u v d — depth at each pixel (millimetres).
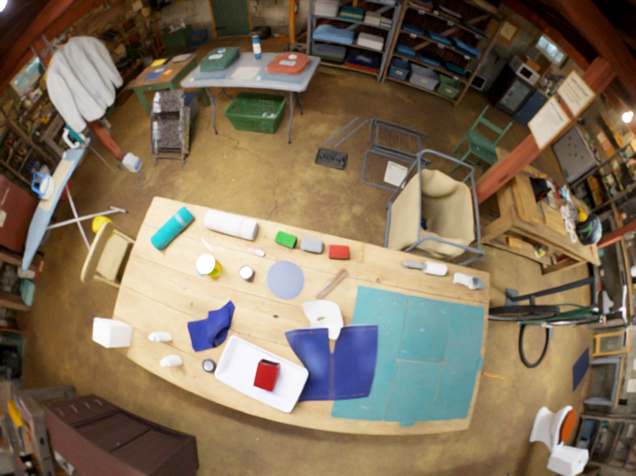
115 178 1972
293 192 2010
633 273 1006
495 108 2979
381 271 975
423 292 958
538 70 1963
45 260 1524
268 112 2316
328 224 1928
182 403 1331
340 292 934
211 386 759
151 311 835
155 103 1703
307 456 1272
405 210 1478
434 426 738
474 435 1318
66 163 1023
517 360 1575
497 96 2785
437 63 2235
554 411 1297
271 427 1347
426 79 2494
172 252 936
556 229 1144
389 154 2241
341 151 2209
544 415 1227
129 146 2140
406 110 2555
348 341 855
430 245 1287
